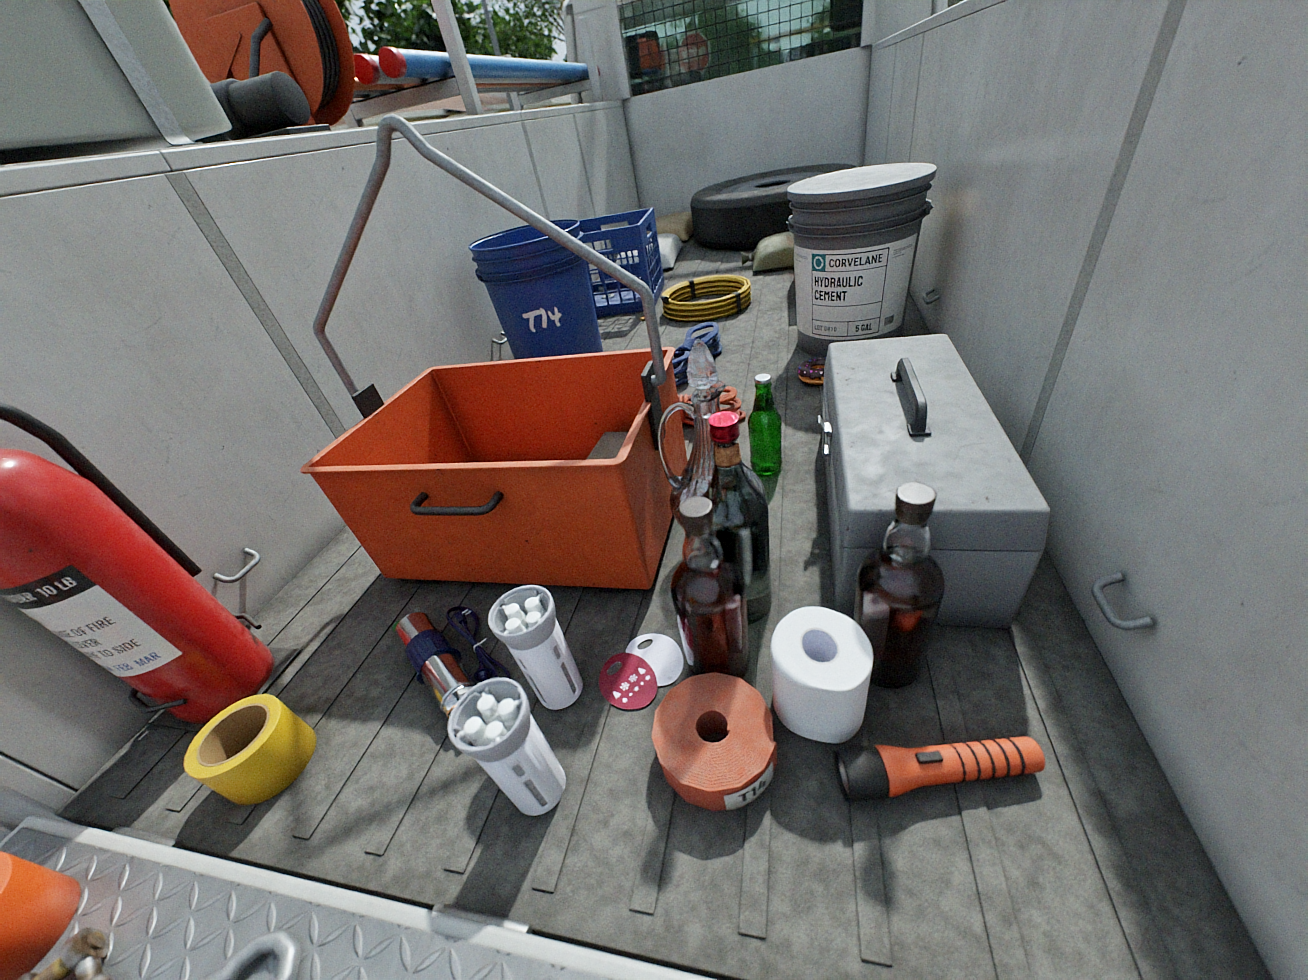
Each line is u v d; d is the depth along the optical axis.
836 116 2.579
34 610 0.550
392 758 0.623
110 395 0.692
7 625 0.602
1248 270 0.392
